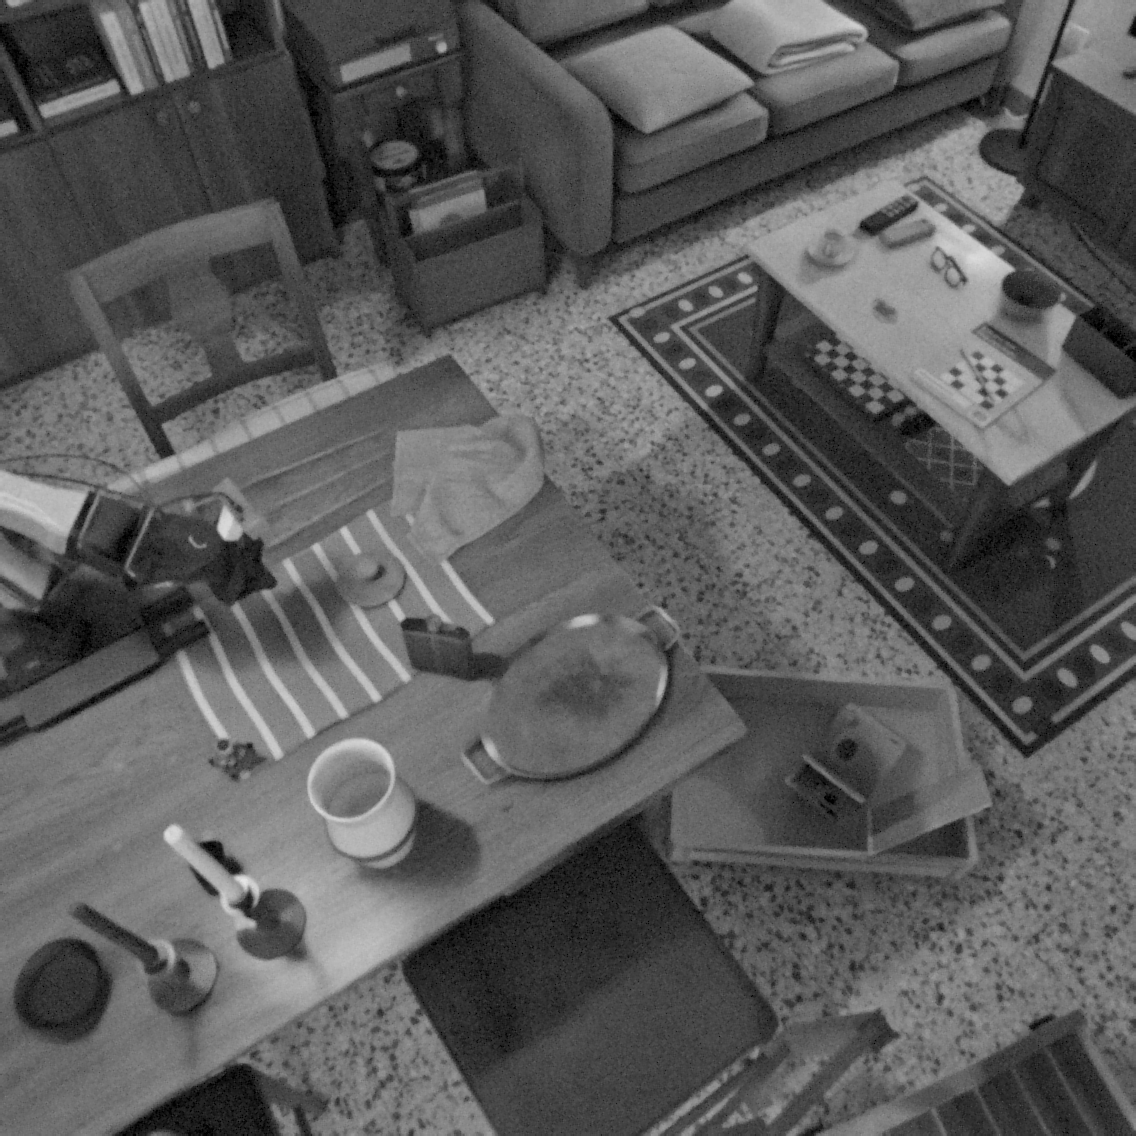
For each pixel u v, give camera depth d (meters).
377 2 2.628
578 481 2.611
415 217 2.851
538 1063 1.418
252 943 1.214
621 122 2.790
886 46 3.078
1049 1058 1.579
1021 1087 1.504
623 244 3.161
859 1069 1.812
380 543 1.567
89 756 1.367
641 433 2.705
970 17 3.150
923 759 2.152
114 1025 1.167
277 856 1.287
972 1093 1.472
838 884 2.009
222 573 1.265
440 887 1.263
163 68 2.441
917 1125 1.474
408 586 1.521
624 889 1.548
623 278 3.068
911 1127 1.475
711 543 2.493
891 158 3.417
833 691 2.174
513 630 1.477
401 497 1.616
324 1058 1.829
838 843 2.049
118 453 2.679
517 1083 1.401
